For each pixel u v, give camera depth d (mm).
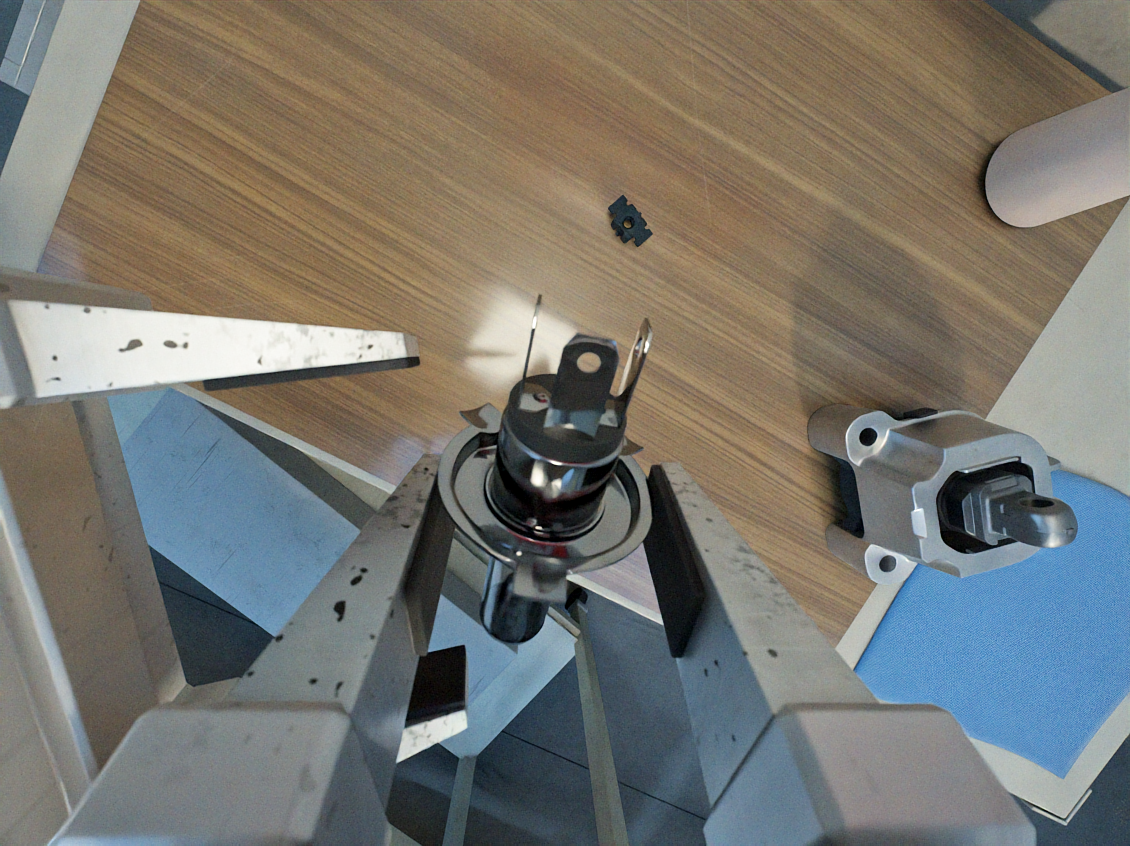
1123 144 208
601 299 272
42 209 254
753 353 281
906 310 281
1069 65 264
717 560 69
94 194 252
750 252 272
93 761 77
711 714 64
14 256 257
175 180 253
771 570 302
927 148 268
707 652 66
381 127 253
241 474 859
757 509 296
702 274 272
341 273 263
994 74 263
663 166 263
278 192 256
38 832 71
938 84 263
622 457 98
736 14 253
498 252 266
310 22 244
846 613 309
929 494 225
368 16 245
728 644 60
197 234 257
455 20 247
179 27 242
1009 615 317
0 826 67
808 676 53
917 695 322
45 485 75
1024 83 265
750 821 51
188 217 256
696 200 266
